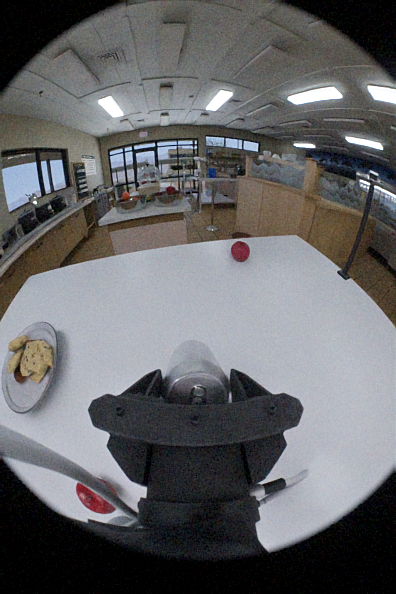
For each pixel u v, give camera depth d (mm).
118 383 254
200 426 51
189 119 4057
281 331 358
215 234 2979
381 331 281
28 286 476
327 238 1771
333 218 1599
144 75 1257
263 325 377
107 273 560
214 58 991
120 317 395
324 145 3902
